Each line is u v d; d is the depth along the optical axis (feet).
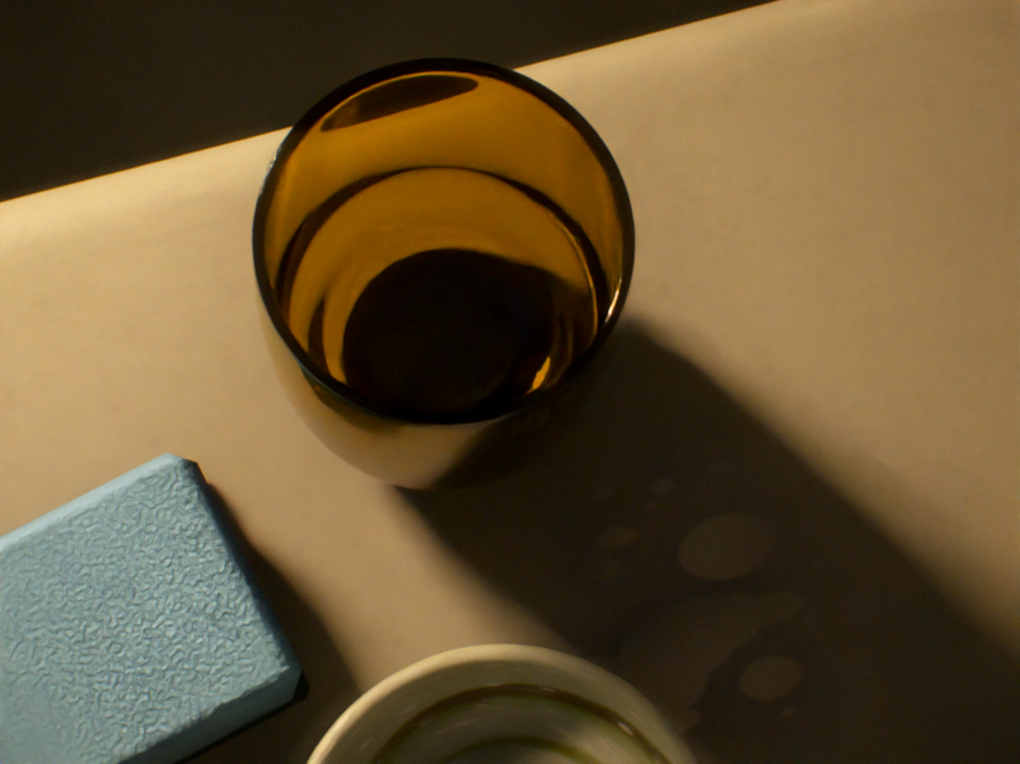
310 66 4.762
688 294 1.614
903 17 1.683
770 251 1.627
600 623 1.545
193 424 1.570
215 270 1.602
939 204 1.643
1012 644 1.556
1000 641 1.556
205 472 1.561
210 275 1.600
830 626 1.553
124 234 1.606
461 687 1.472
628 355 1.600
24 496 1.550
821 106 1.660
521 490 1.568
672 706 1.530
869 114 1.660
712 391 1.595
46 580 1.436
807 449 1.587
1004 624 1.559
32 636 1.426
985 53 1.678
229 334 1.589
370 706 1.445
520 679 1.472
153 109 4.717
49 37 4.750
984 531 1.577
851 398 1.599
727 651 1.542
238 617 1.436
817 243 1.630
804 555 1.566
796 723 1.533
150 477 1.460
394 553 1.552
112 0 4.781
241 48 4.765
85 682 1.420
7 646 1.423
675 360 1.600
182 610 1.435
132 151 4.689
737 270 1.621
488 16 4.814
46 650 1.424
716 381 1.597
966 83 1.671
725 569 1.558
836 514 1.575
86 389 1.573
